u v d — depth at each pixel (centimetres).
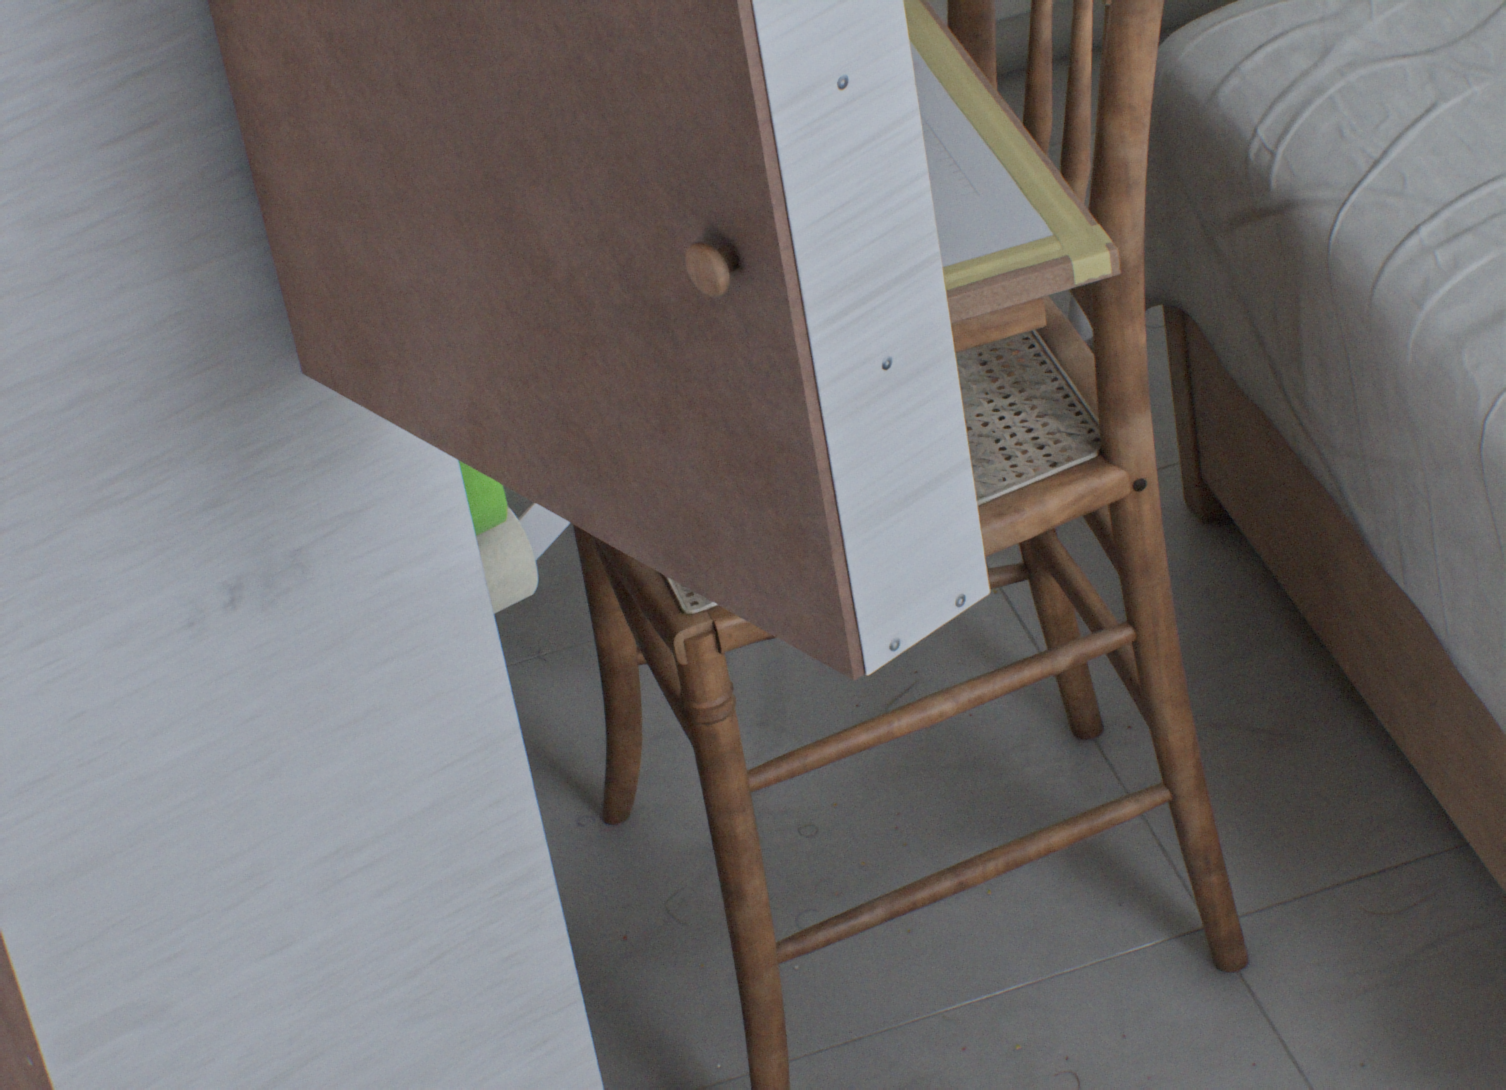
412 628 195.8
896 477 156.3
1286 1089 298.5
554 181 158.2
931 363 155.3
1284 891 316.5
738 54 143.8
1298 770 328.3
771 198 146.7
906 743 339.2
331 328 179.7
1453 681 302.0
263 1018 200.6
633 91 150.5
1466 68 316.7
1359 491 309.7
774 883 327.0
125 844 191.6
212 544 187.3
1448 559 293.8
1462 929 309.7
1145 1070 302.5
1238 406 337.3
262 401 185.6
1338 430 311.1
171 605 187.4
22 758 186.3
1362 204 303.0
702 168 149.3
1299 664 339.7
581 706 350.6
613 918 326.6
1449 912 311.5
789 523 156.9
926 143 264.5
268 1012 200.7
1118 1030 306.5
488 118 159.8
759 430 155.3
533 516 250.0
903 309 153.3
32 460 180.1
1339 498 315.5
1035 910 319.3
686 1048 312.5
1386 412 299.4
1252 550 353.9
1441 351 287.6
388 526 192.5
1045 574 325.1
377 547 192.6
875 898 323.5
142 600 186.4
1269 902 315.7
